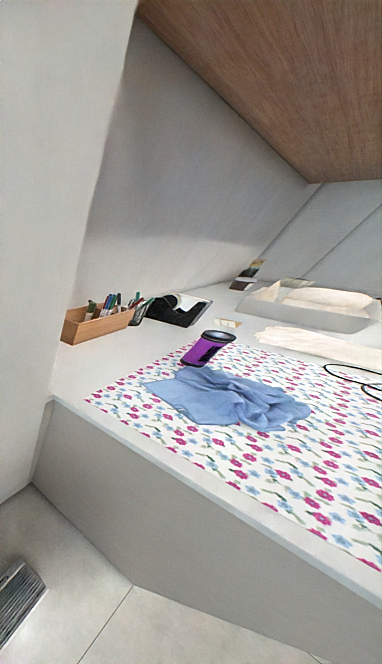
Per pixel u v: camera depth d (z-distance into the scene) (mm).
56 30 98
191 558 411
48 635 687
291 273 1619
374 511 261
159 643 682
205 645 682
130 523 522
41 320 237
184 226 809
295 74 432
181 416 387
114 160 475
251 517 252
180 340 677
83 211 171
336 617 254
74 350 591
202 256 1088
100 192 510
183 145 551
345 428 378
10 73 99
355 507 265
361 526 247
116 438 357
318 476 298
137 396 431
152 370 516
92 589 780
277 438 353
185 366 529
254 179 857
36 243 168
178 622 721
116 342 646
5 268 168
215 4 310
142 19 337
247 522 259
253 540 281
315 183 1198
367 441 355
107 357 565
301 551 229
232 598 386
